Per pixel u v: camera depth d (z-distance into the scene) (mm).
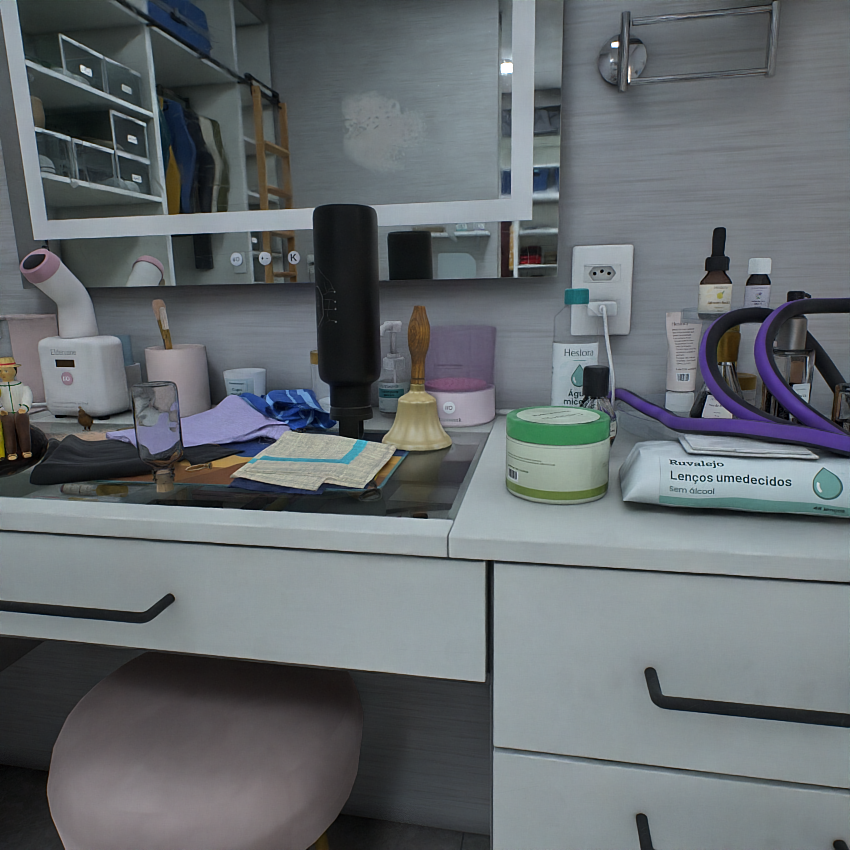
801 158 801
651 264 861
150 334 1029
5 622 579
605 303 848
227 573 521
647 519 496
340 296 700
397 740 1102
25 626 575
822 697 448
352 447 675
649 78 785
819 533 462
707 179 827
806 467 476
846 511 464
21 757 1285
